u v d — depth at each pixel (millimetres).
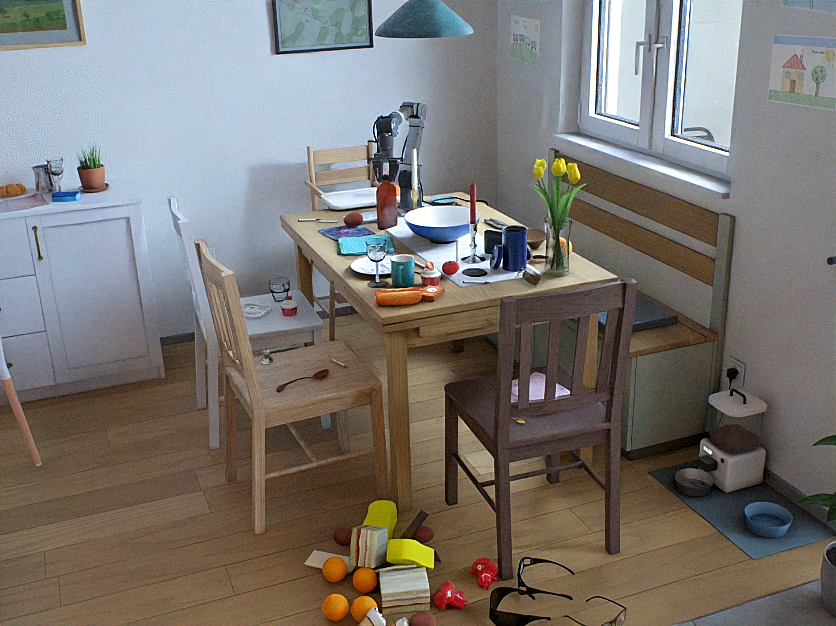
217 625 2777
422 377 4288
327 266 3464
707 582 2895
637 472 3490
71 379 4180
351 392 3157
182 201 4510
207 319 3552
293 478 3519
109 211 4003
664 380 3467
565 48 4264
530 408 2779
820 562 2970
